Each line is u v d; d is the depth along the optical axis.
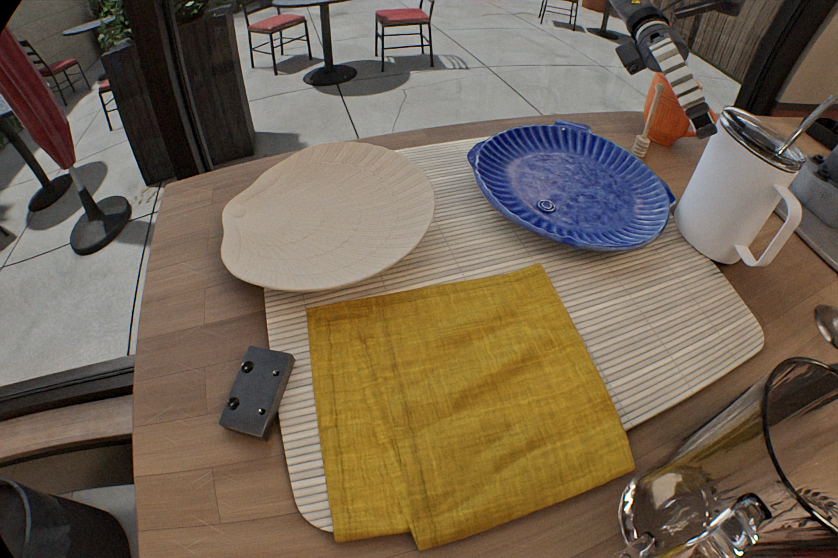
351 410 0.274
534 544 0.221
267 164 0.473
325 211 0.399
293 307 0.332
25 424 0.892
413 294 0.339
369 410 0.273
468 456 0.252
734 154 0.306
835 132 0.638
